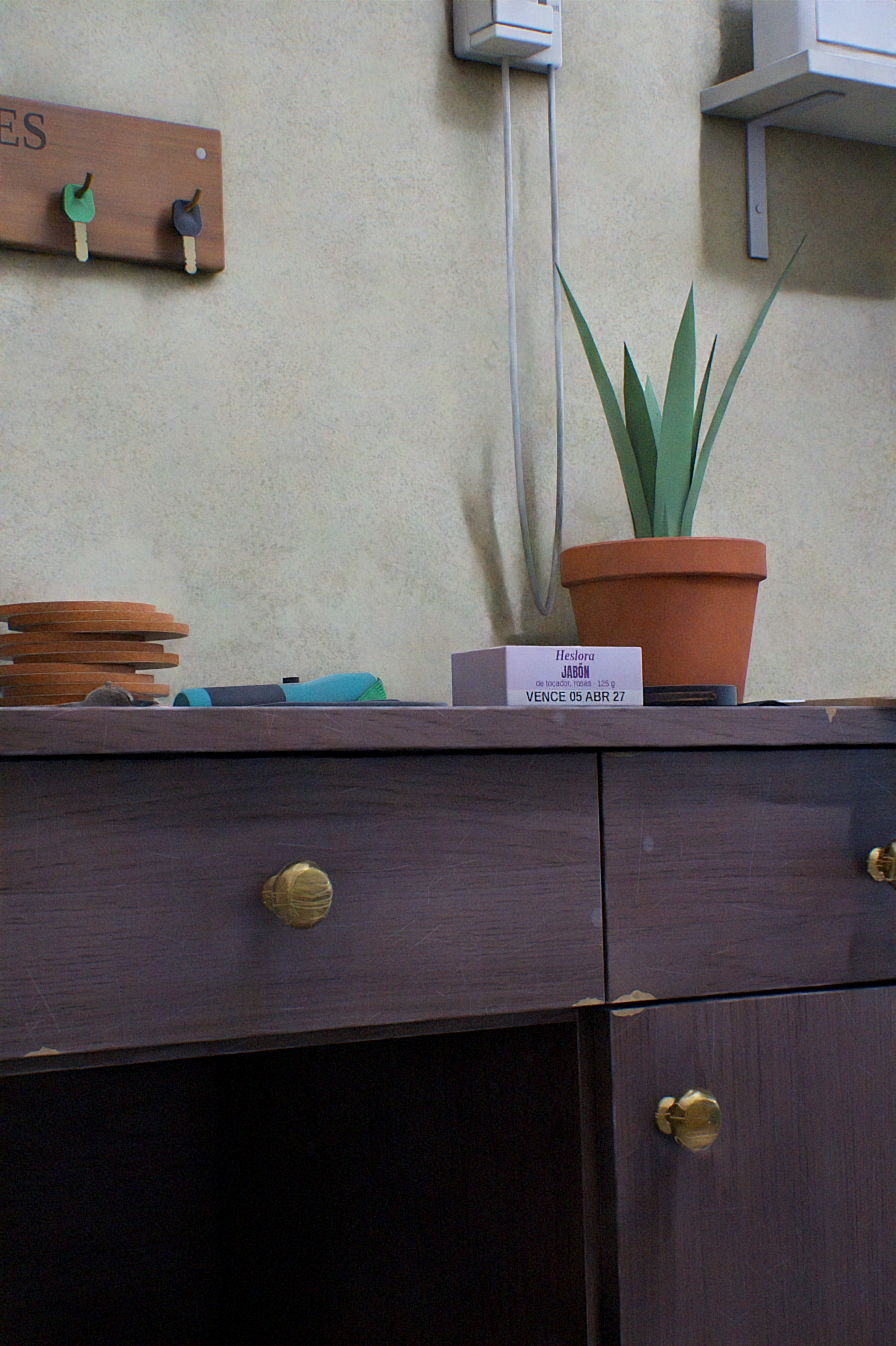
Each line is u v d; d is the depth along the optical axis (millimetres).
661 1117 1383
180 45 1767
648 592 1774
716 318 2048
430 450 1872
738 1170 1417
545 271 1947
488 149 1921
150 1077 1688
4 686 1443
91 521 1702
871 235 2158
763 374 2075
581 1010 1382
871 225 2159
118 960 1197
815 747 1498
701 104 2049
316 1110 1607
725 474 2043
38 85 1700
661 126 2026
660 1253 1380
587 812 1370
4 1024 1161
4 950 1163
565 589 1939
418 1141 1509
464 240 1902
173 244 1737
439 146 1894
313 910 1226
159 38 1757
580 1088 1378
